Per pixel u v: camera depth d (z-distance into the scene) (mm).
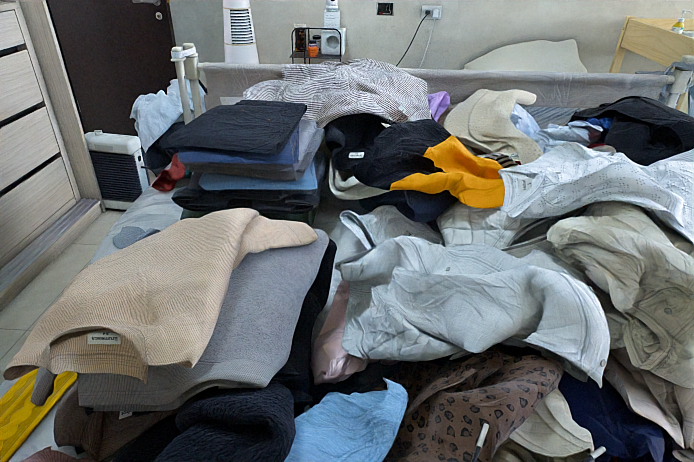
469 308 676
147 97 2856
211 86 1842
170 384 600
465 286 687
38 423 798
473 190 1059
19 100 2117
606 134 1393
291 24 3047
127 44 3131
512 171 1036
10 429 788
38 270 2150
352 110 1346
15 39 2080
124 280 668
